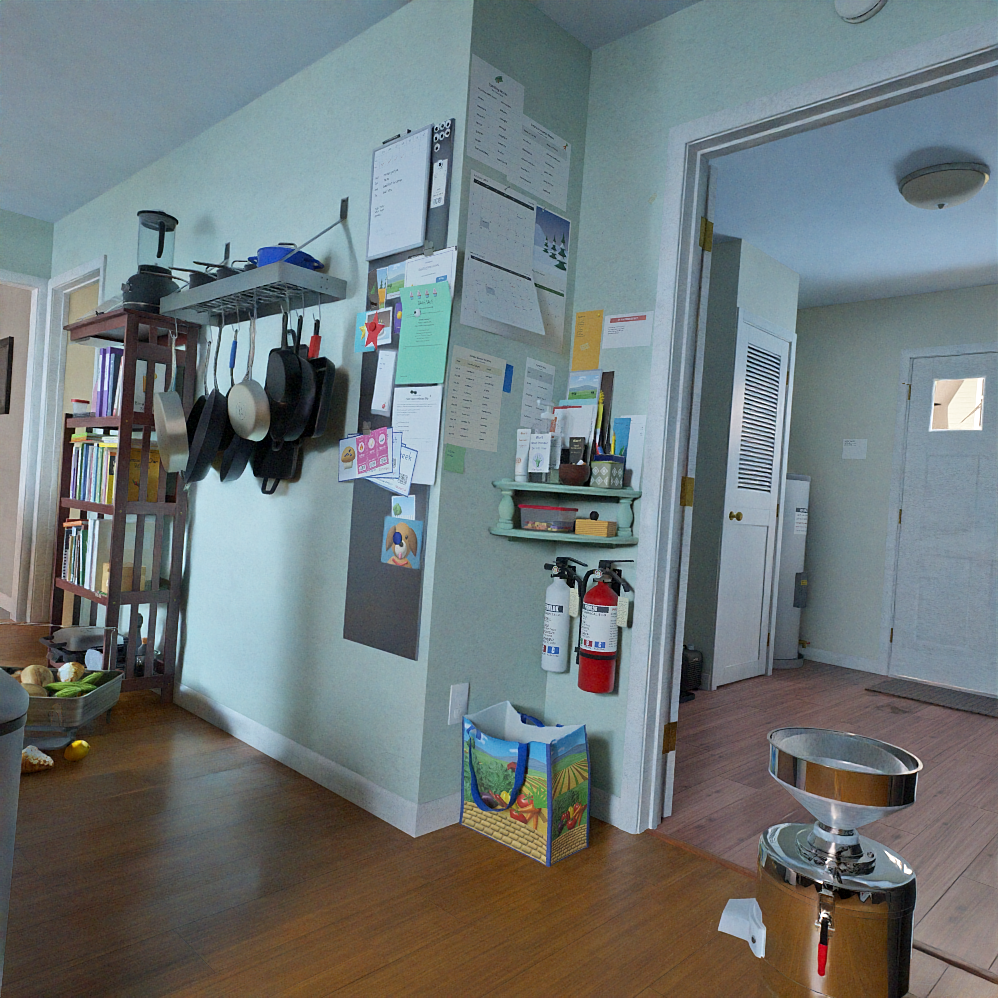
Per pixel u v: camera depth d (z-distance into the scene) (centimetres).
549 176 240.0
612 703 234.2
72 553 341.9
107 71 287.7
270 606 275.1
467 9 215.1
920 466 483.0
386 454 228.6
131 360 304.2
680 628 236.9
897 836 238.8
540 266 239.0
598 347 243.9
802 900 114.5
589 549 242.9
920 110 274.9
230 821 215.5
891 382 497.1
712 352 420.1
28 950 153.7
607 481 219.7
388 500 228.3
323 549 253.3
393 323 230.5
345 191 253.5
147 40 265.2
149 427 311.0
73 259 443.7
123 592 306.9
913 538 483.9
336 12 241.2
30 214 458.1
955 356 472.6
